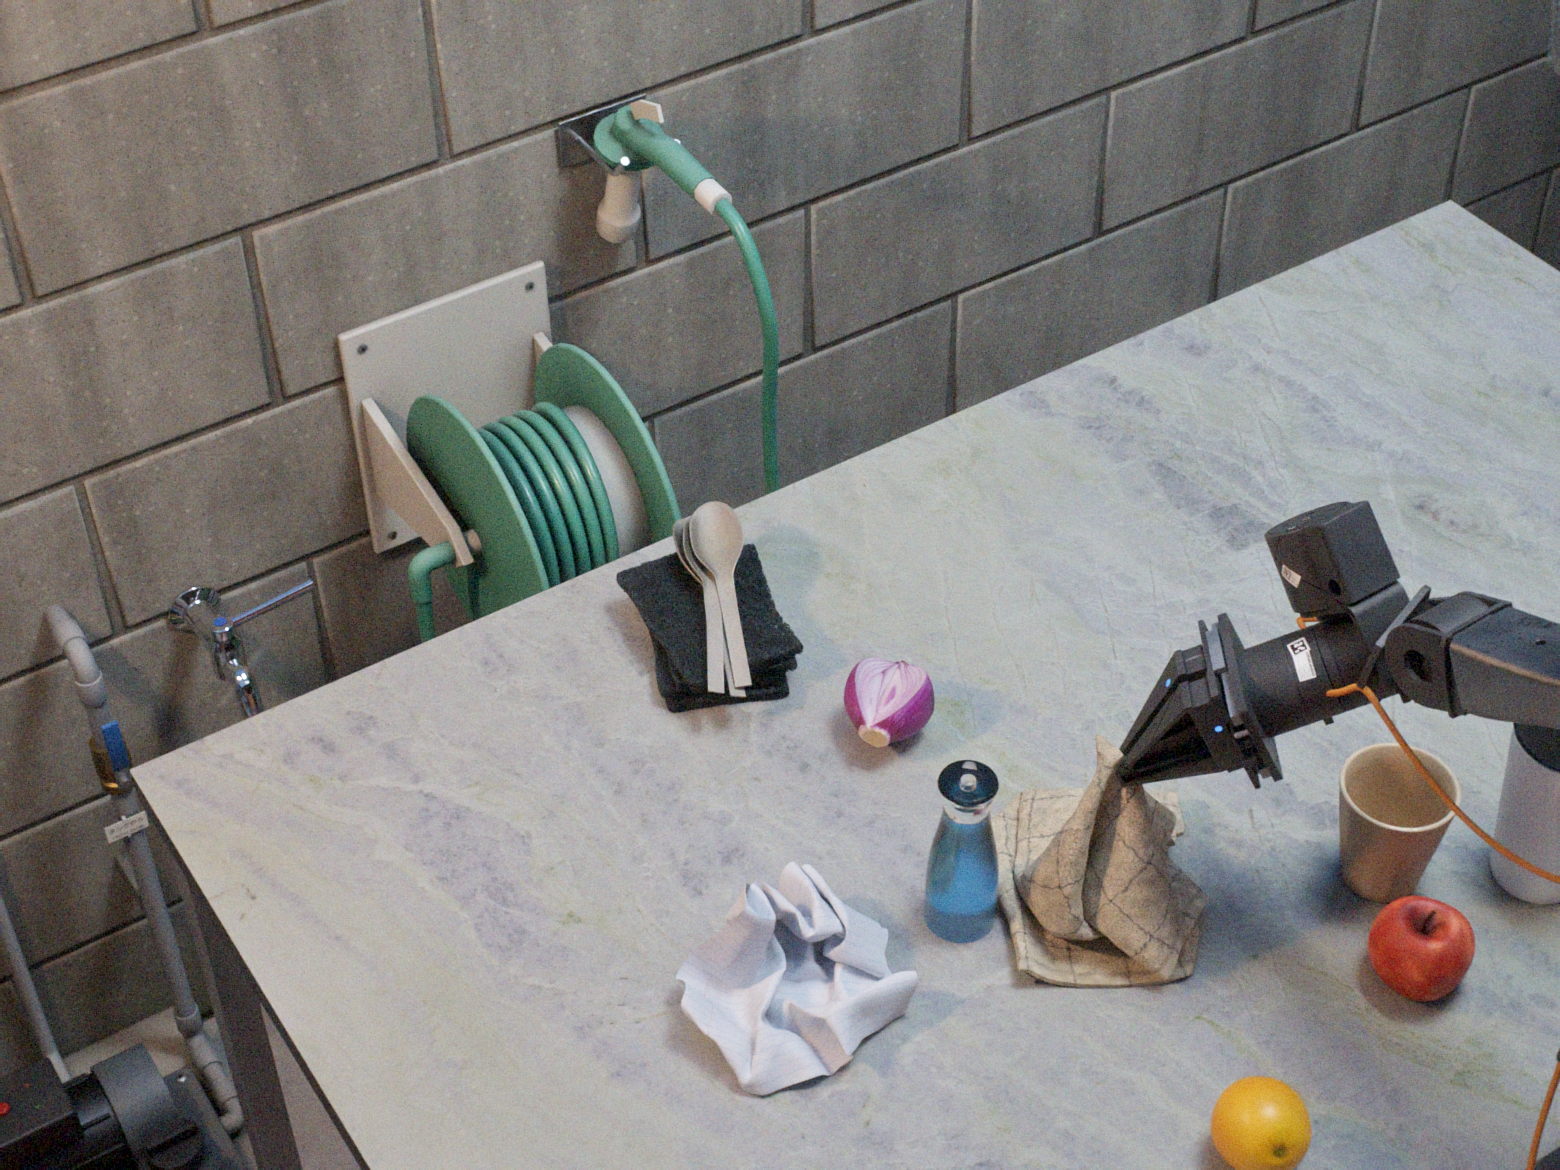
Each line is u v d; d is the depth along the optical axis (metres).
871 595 2.017
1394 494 2.101
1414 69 2.961
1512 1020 1.690
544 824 1.836
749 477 2.722
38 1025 2.565
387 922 1.768
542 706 1.927
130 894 2.564
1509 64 3.064
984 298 2.766
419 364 2.340
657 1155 1.619
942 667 1.953
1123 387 2.216
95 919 2.557
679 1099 1.651
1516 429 2.164
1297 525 1.580
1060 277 2.820
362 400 2.327
